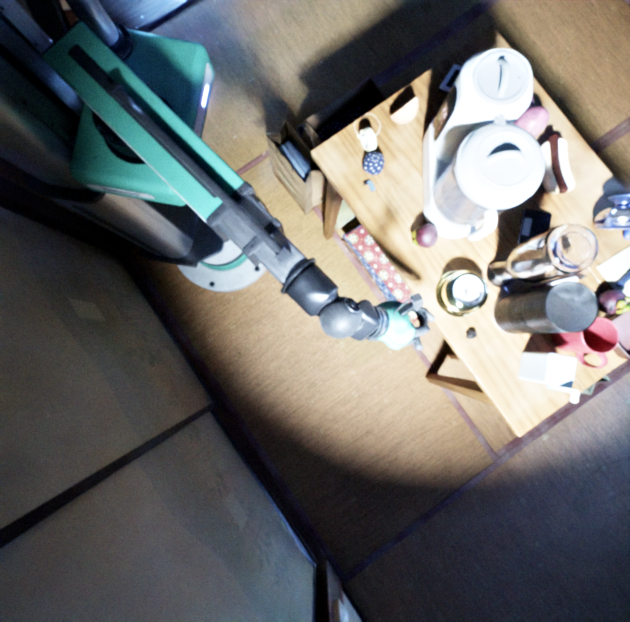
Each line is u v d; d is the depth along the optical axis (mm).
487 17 1672
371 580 1476
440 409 1529
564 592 1469
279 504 1501
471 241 876
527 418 839
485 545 1484
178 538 845
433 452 1514
